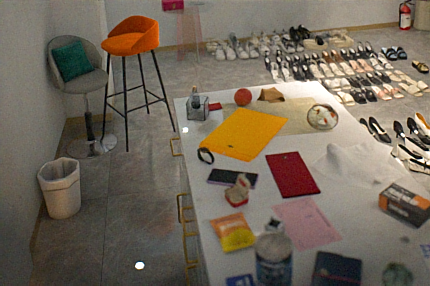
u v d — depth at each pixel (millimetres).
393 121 3527
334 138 1686
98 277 2207
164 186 2886
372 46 5182
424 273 1073
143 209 2682
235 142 1688
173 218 2595
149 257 2319
